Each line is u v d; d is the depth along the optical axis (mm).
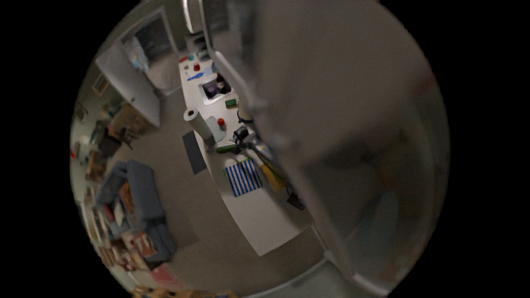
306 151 147
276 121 185
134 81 962
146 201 1016
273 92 146
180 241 1249
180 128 1821
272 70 119
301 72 85
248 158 803
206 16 176
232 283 1074
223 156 797
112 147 1318
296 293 776
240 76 240
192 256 1187
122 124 1509
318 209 187
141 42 1769
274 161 439
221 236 1367
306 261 1270
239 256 1281
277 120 180
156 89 2148
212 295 842
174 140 1747
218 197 1541
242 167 781
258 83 169
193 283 950
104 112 703
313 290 700
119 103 1096
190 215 1417
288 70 98
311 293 657
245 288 1048
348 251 134
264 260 1278
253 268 1219
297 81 97
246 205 711
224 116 893
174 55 2769
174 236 1260
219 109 911
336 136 89
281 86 124
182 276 971
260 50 112
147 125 1807
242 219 681
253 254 1306
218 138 832
